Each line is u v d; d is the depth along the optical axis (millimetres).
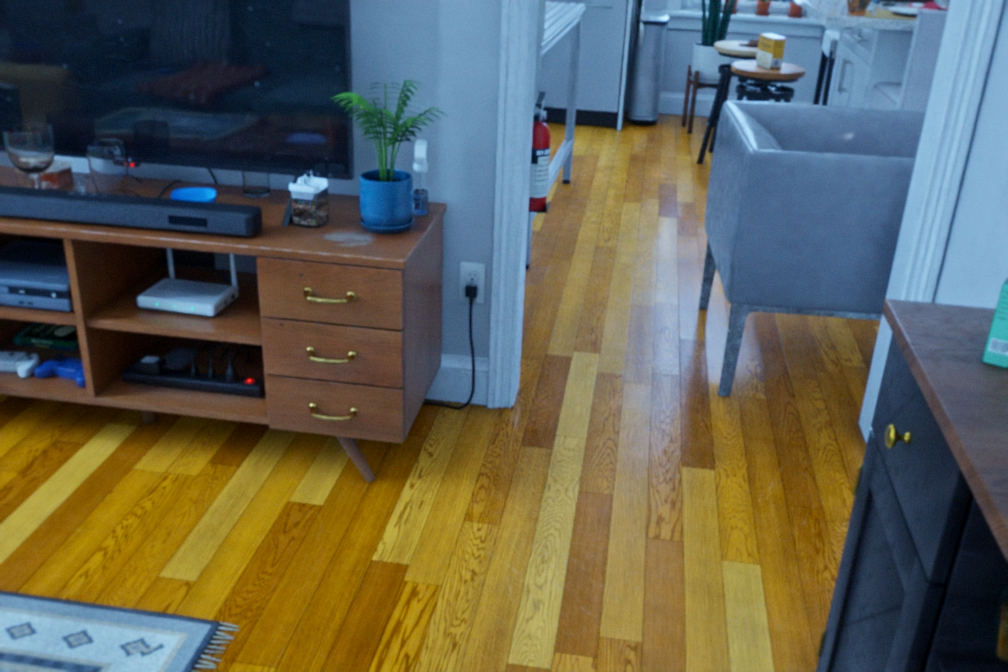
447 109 2451
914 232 2397
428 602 1997
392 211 2196
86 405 2673
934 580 1119
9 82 2319
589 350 3119
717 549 2197
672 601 2030
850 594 1493
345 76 2190
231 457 2464
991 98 2183
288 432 2586
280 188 2606
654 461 2526
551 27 3736
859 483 1478
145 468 2403
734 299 2728
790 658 1891
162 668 1792
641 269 3807
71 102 2315
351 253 2100
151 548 2120
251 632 1897
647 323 3333
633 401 2819
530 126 2514
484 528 2234
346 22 2142
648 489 2407
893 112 3120
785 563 2160
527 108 2419
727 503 2365
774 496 2401
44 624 1885
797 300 2708
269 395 2265
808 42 6204
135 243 2156
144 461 2431
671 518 2299
